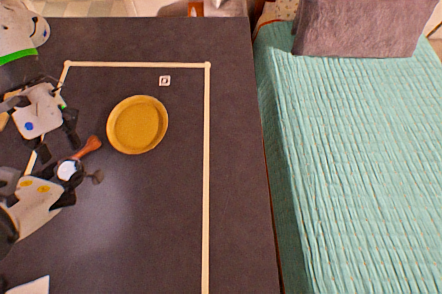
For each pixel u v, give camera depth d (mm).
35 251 856
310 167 1200
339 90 1414
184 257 838
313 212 1105
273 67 1539
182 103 1138
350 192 1138
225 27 1376
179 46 1312
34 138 608
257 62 1750
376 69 1483
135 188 953
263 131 1541
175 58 1272
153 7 2086
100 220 899
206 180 963
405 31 1380
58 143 1051
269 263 826
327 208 1105
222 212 905
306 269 1022
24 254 853
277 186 1290
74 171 611
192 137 1054
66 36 1364
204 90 1171
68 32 1379
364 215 1090
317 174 1179
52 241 870
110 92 1175
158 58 1274
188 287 798
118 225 890
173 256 840
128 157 1015
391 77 1453
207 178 967
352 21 1357
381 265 1000
